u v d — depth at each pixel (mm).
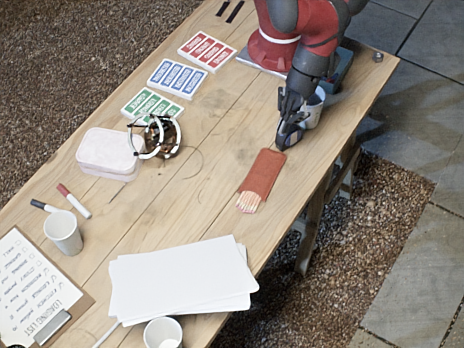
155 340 1292
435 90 2707
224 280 1314
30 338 1337
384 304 2145
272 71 1755
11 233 1498
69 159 1629
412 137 2561
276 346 2083
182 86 1737
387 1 3065
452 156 2495
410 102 2672
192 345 1322
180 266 1371
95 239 1485
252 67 1788
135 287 1319
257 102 1710
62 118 2723
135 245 1471
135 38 2997
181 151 1625
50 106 2769
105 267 1440
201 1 3126
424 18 2985
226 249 1411
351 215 2369
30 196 1566
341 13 1287
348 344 2070
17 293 1403
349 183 2253
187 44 1835
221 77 1771
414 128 2588
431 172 2455
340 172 1929
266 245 1455
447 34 2914
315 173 1565
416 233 2301
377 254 2267
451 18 2980
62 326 1348
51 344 1331
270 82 1751
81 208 1518
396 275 2206
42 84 2846
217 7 1950
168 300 1273
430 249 2258
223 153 1615
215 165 1594
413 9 3024
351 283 2200
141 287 1317
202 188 1556
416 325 2091
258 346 2089
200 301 1262
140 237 1483
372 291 2176
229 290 1284
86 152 1571
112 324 1357
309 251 2115
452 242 2269
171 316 1363
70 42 3004
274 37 1692
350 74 1756
